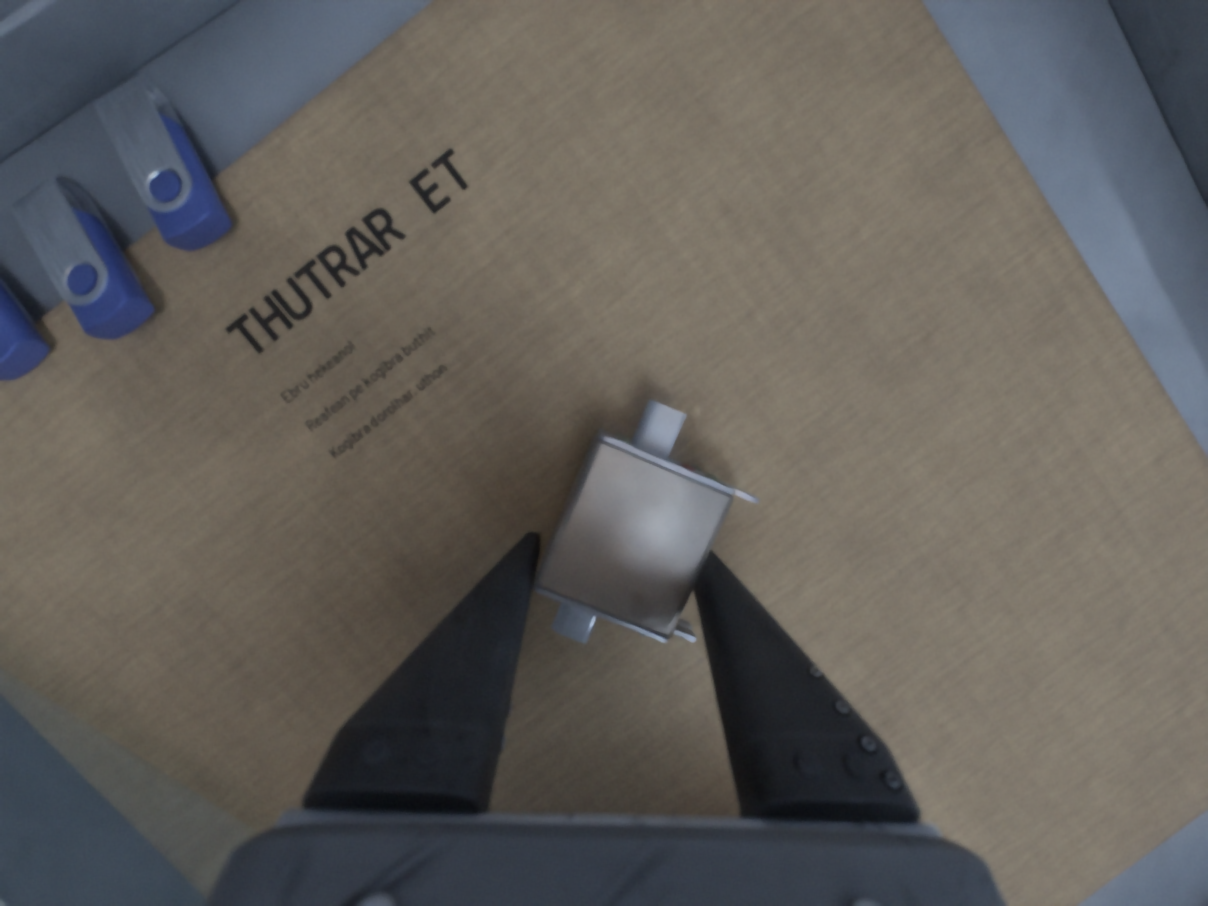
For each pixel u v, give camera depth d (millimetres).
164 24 141
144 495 155
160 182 138
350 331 154
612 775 171
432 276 153
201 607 159
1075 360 165
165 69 148
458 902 65
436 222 152
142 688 161
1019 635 173
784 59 152
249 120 151
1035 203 159
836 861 72
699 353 159
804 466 164
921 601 171
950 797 178
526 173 151
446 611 163
